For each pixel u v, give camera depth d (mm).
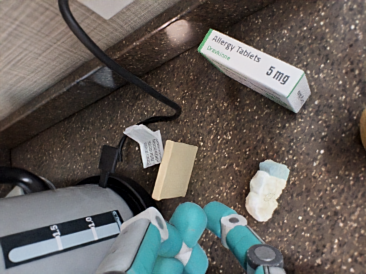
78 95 359
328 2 247
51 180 419
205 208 188
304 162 240
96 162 373
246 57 217
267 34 272
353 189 219
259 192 225
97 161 373
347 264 215
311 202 233
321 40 246
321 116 238
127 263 92
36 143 452
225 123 283
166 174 253
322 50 244
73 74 332
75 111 402
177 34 285
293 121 249
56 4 238
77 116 407
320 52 245
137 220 126
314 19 251
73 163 398
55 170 417
